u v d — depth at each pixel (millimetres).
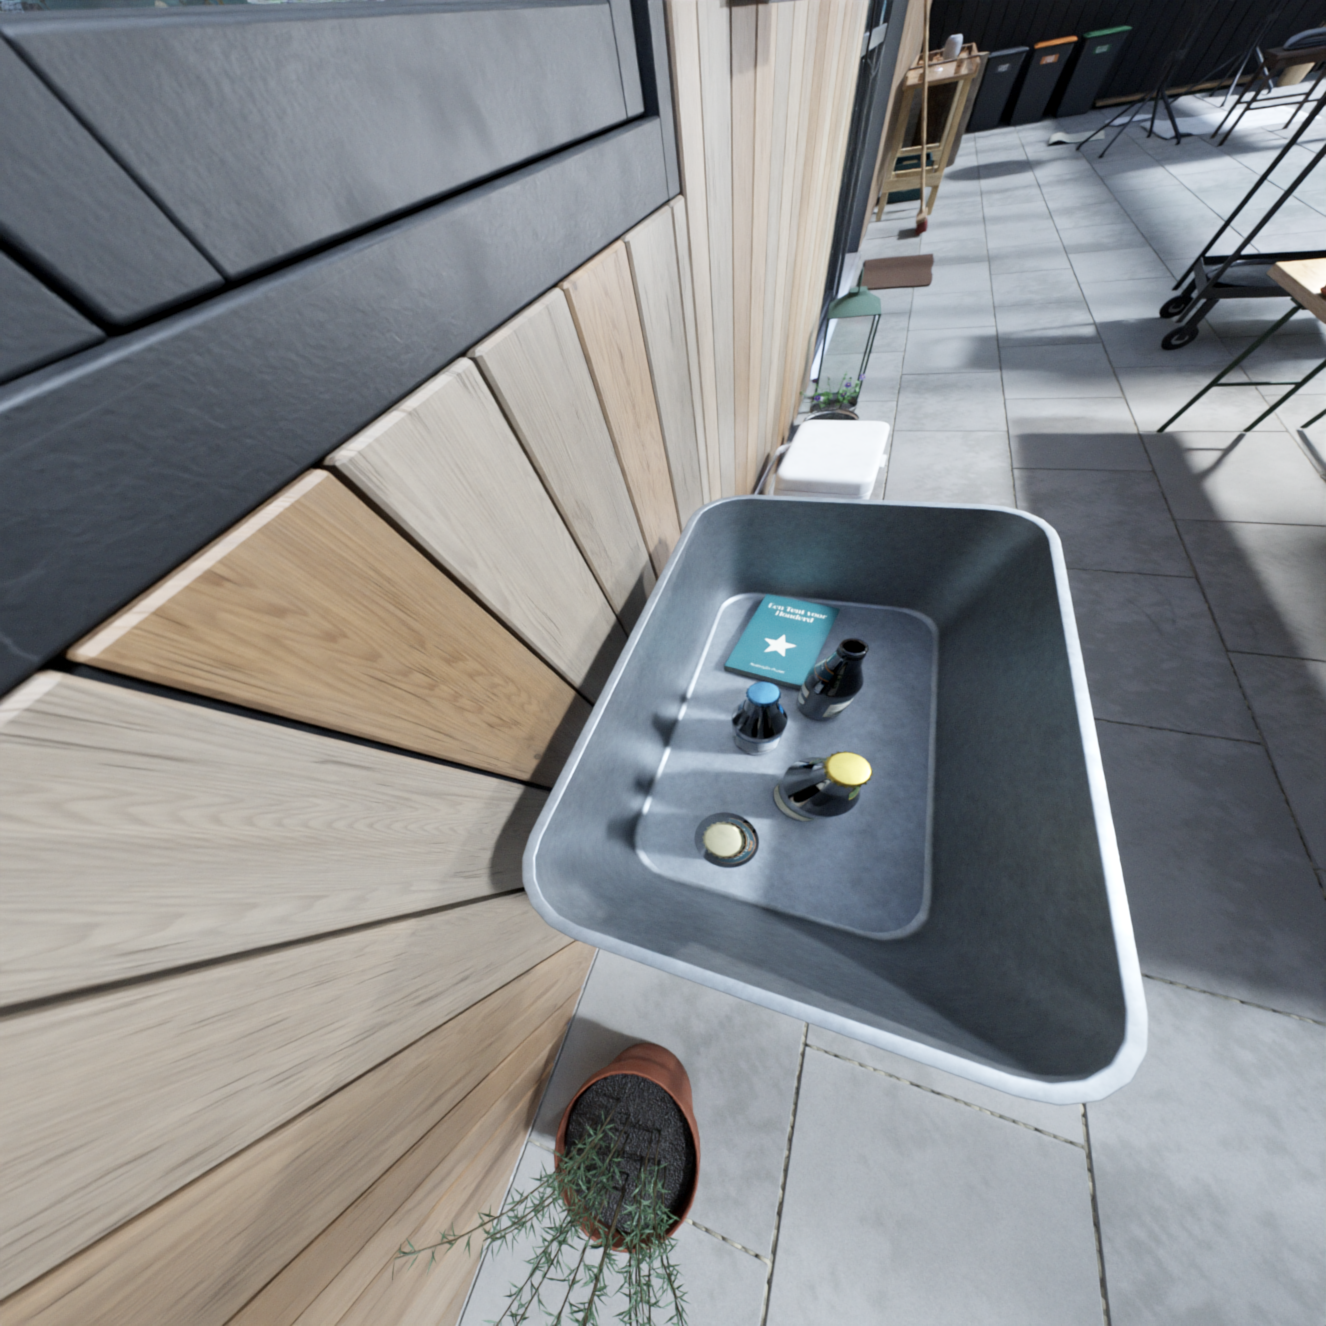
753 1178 659
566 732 486
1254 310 1898
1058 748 345
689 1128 603
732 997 788
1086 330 2003
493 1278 638
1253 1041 668
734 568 667
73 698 139
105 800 151
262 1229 258
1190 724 947
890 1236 610
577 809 387
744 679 628
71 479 130
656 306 442
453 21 210
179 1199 209
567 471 365
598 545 449
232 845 193
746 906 451
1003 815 380
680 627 556
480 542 289
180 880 178
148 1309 207
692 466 683
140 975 183
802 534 583
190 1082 199
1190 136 3620
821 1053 729
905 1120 671
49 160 120
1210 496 1316
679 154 419
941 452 1627
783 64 631
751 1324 584
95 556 138
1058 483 1442
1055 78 4569
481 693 329
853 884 462
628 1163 588
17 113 115
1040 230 2844
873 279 2734
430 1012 367
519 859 455
